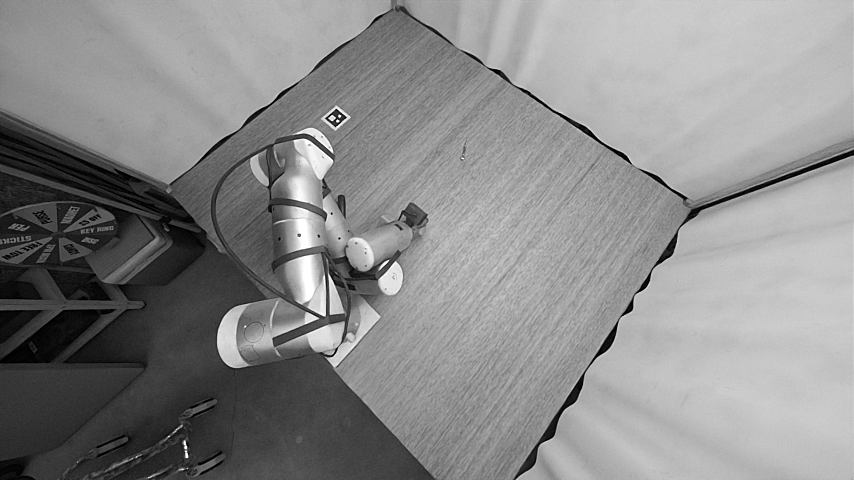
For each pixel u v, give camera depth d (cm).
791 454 36.8
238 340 46.5
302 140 58.5
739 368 51.0
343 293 90.0
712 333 58.9
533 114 111.1
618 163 104.7
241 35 90.6
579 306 90.1
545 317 89.2
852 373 38.3
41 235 122.2
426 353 86.4
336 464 152.1
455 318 89.3
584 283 92.2
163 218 156.7
